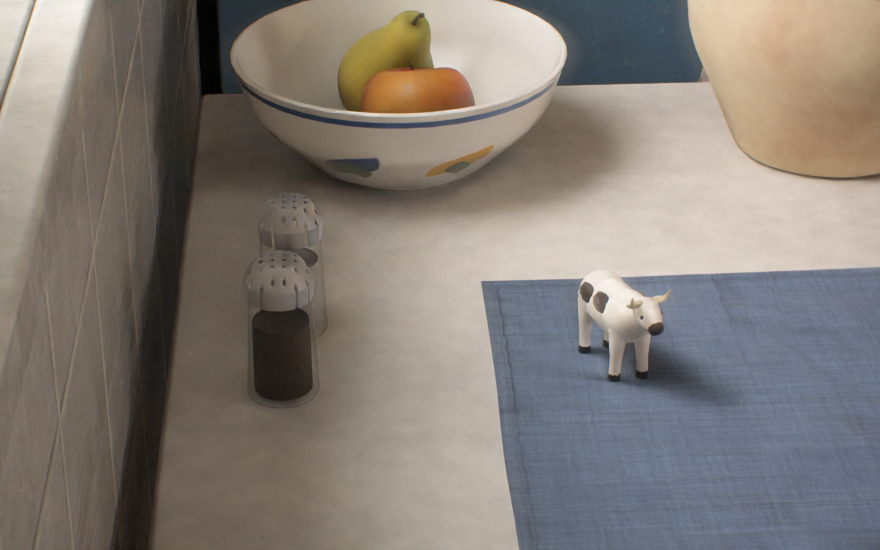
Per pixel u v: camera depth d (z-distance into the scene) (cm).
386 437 109.2
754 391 113.0
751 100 134.0
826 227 130.6
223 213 132.7
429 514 102.9
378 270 125.7
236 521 102.4
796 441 108.5
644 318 109.8
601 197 134.6
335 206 133.5
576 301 122.0
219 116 146.3
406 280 124.6
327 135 128.5
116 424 105.4
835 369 115.0
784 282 124.0
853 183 136.3
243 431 109.8
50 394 81.9
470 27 144.6
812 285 123.7
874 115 131.8
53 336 83.2
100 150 101.8
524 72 141.2
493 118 128.8
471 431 109.7
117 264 108.1
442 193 135.2
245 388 113.6
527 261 126.7
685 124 144.8
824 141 133.8
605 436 109.0
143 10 127.2
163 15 142.3
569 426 109.9
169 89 145.6
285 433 109.6
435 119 126.8
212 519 102.6
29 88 76.9
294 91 141.7
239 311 121.3
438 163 130.0
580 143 142.0
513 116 130.0
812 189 135.5
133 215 117.3
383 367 115.6
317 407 111.9
